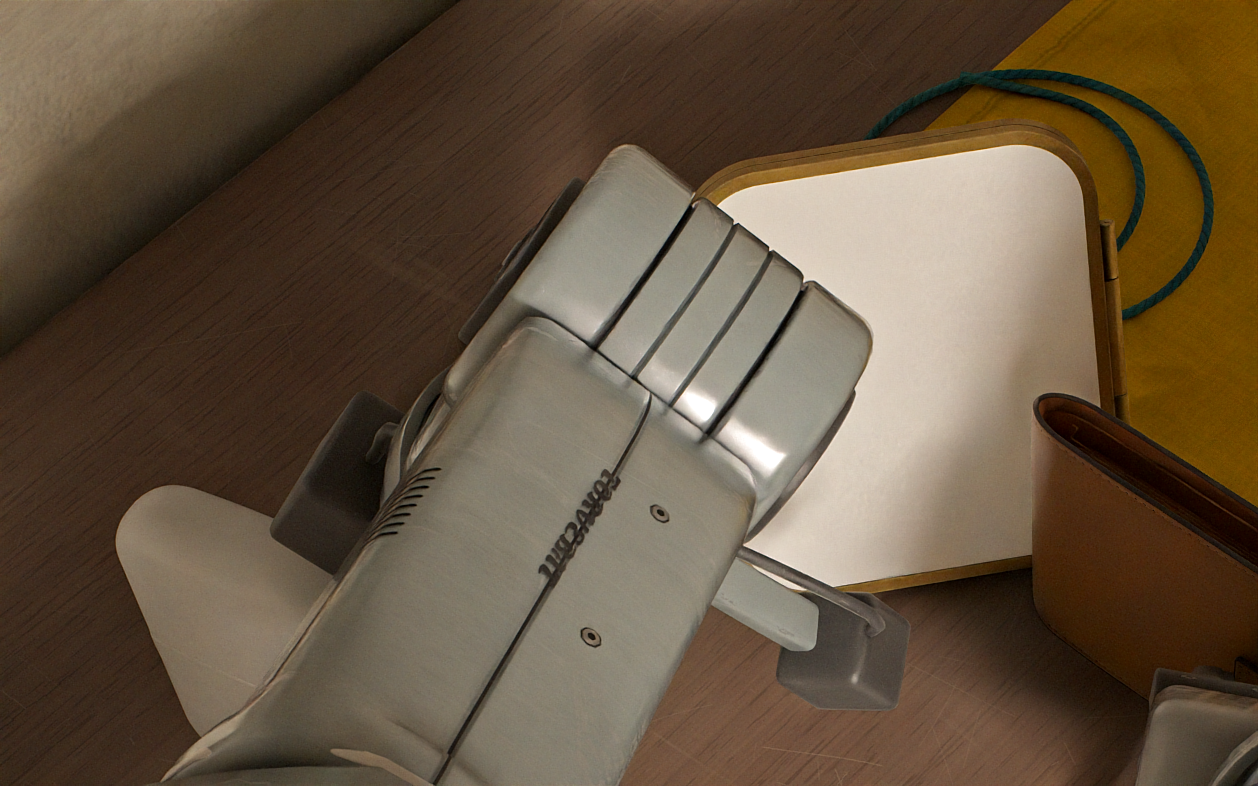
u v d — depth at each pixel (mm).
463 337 645
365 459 743
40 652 942
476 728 513
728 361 626
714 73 1061
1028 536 931
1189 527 831
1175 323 989
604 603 552
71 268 1033
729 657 929
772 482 631
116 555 961
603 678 539
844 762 906
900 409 901
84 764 919
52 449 985
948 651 926
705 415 626
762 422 628
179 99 1029
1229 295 994
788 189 857
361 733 494
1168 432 965
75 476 979
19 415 994
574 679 535
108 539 965
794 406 629
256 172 1046
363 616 515
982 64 1057
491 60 1070
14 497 975
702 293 626
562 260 618
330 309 1012
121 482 977
